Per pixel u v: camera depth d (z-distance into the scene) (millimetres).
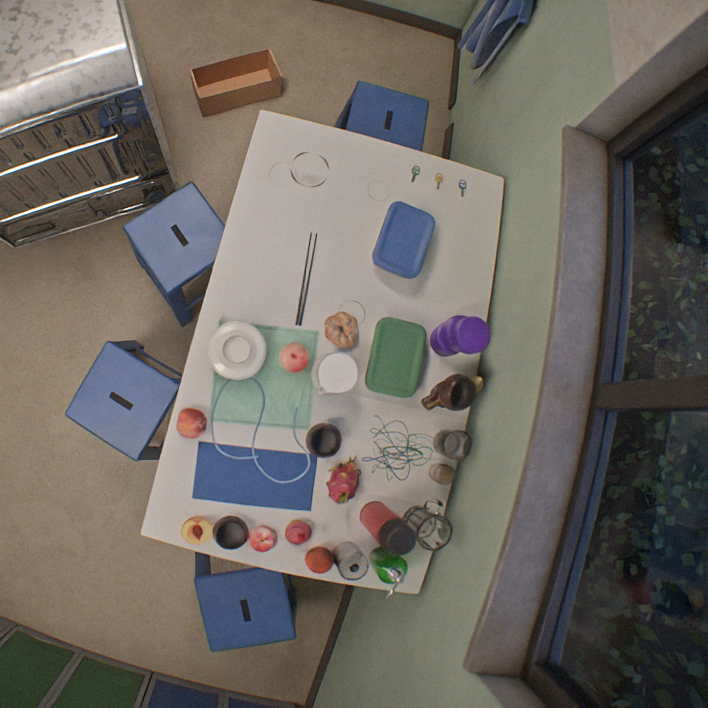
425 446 1265
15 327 2049
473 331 1120
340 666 1540
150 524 1216
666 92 811
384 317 1269
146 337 2048
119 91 1312
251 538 1182
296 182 1417
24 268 2104
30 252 2120
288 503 1230
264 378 1301
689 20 659
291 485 1241
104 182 1800
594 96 956
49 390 1995
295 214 1397
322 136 1449
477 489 1107
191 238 1671
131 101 1416
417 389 1298
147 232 1674
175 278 1642
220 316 1335
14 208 1750
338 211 1400
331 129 1455
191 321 2065
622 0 860
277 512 1228
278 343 1321
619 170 992
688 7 665
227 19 2387
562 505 858
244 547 1207
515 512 862
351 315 1339
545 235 1113
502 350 1210
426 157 1441
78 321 2058
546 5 1275
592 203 998
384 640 1279
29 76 1222
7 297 2076
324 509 1230
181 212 1690
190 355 1313
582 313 944
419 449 1264
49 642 1692
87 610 1793
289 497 1234
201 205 1695
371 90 1801
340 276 1361
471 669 785
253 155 1434
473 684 778
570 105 1074
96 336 2046
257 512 1227
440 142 2252
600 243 978
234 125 2254
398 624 1236
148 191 2057
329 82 2311
